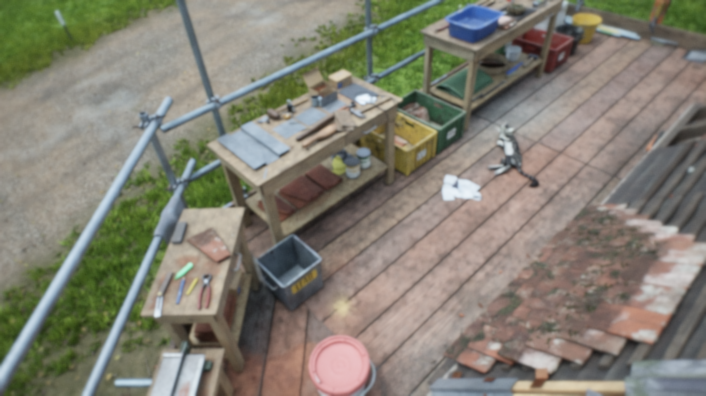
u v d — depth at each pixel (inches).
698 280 73.44
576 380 68.26
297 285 109.99
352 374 91.95
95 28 519.74
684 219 89.67
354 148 148.91
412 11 148.60
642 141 155.97
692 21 438.09
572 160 150.86
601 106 173.03
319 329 110.30
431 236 130.09
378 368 102.93
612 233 95.76
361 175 138.63
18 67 456.98
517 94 182.95
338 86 132.53
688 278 72.67
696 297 70.43
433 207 138.65
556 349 73.08
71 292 243.21
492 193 141.58
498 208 136.84
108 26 518.95
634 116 167.06
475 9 153.46
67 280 68.75
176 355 86.59
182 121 108.76
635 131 160.30
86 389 74.03
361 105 125.86
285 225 124.98
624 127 163.96
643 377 58.47
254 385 101.00
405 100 167.83
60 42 490.78
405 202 141.01
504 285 116.34
